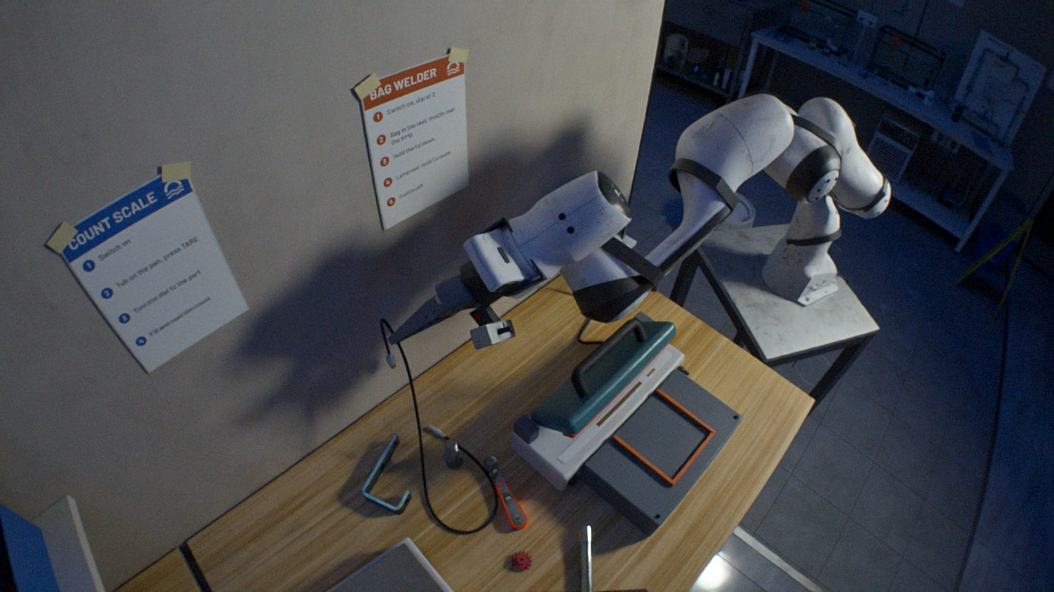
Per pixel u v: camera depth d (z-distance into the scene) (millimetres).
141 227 405
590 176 577
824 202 1005
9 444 359
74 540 407
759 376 939
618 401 830
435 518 733
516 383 921
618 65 853
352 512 732
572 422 703
